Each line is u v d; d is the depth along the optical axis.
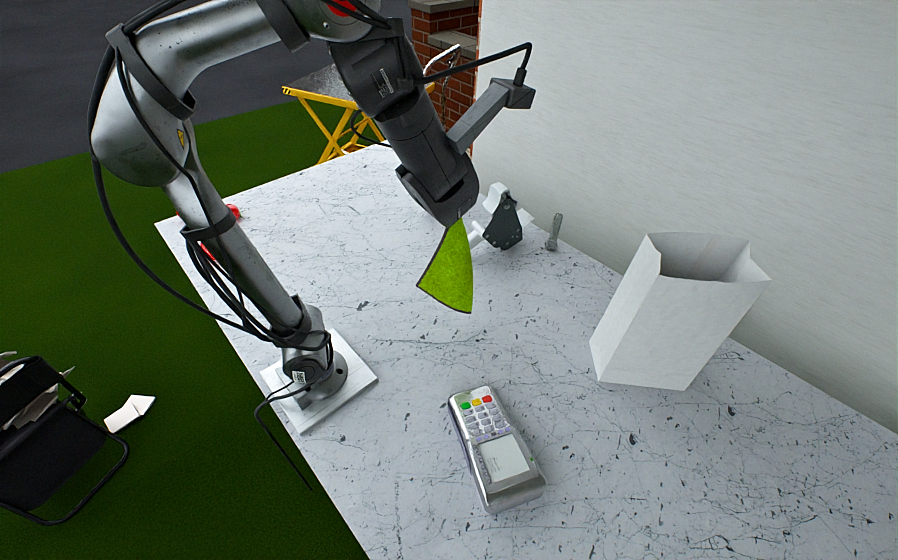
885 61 0.628
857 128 0.686
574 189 1.206
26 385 0.994
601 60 0.965
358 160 1.277
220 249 0.436
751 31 0.732
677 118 0.896
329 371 0.670
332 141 2.267
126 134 0.326
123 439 1.398
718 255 0.599
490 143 1.391
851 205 0.738
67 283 1.932
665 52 0.854
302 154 2.899
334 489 0.580
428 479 0.592
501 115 1.292
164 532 1.201
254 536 1.198
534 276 0.908
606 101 1.003
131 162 0.342
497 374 0.723
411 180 0.487
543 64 1.090
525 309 0.836
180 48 0.313
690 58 0.824
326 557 1.164
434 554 0.526
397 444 0.629
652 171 0.996
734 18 0.742
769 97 0.756
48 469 1.151
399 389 0.697
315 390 0.657
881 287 0.760
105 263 2.038
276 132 3.148
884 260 0.739
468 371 0.726
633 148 1.006
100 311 1.811
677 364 0.648
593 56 0.975
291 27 0.315
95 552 1.162
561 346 0.770
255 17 0.313
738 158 0.841
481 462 0.565
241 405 1.497
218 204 0.424
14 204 2.390
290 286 0.871
